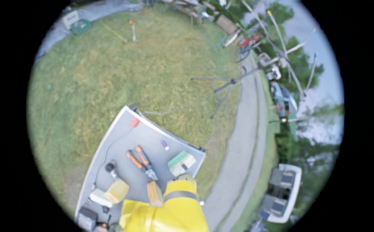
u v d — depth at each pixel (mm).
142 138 296
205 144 1104
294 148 4636
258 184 1820
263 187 2192
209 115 1245
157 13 1376
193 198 92
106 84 688
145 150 289
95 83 608
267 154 2552
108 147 223
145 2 1128
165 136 340
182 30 1557
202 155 396
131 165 247
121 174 215
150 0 1112
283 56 301
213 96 1381
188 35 1583
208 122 1208
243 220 1165
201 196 870
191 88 1205
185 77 1200
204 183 951
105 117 639
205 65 1503
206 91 1330
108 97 687
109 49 733
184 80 1175
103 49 681
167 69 1097
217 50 2010
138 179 240
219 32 2978
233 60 2381
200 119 1154
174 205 73
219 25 3494
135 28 978
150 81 952
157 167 291
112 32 756
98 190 132
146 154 287
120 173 215
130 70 856
